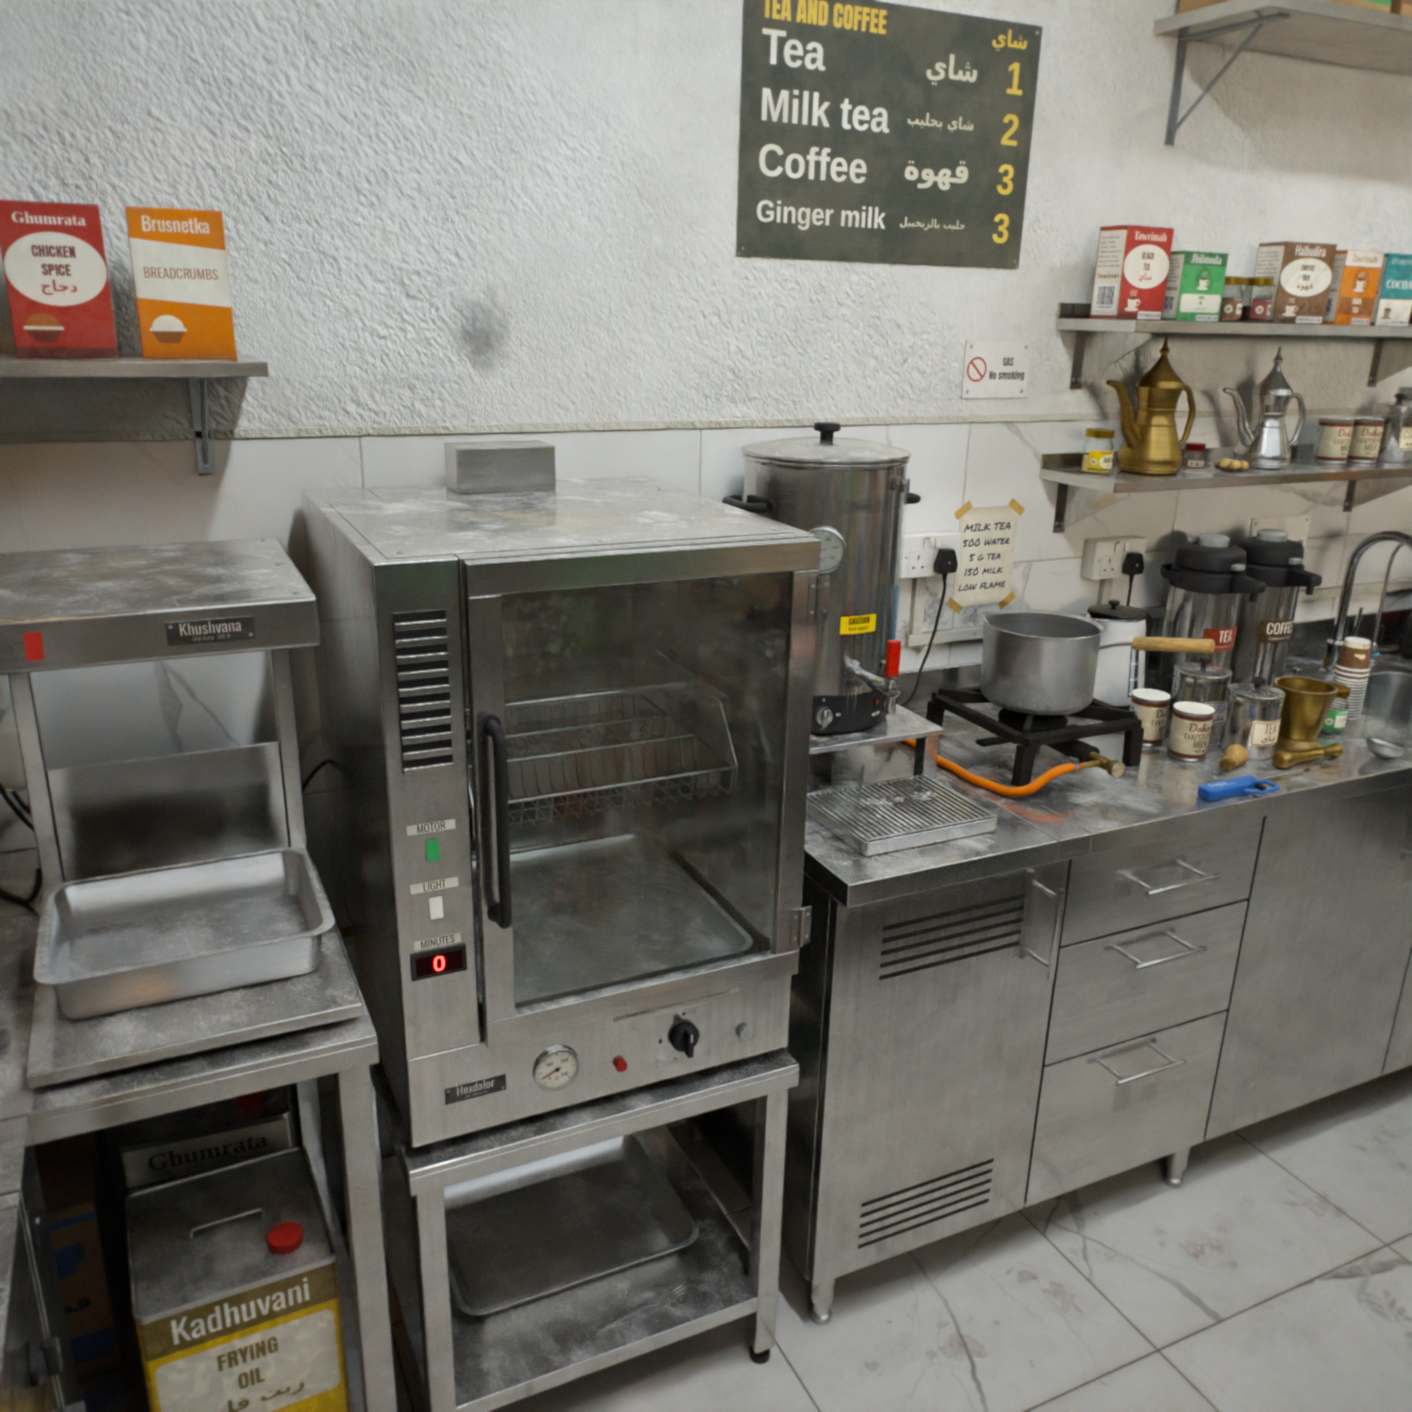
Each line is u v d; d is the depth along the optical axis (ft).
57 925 4.813
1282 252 8.023
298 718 6.497
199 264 5.241
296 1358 5.050
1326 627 9.937
